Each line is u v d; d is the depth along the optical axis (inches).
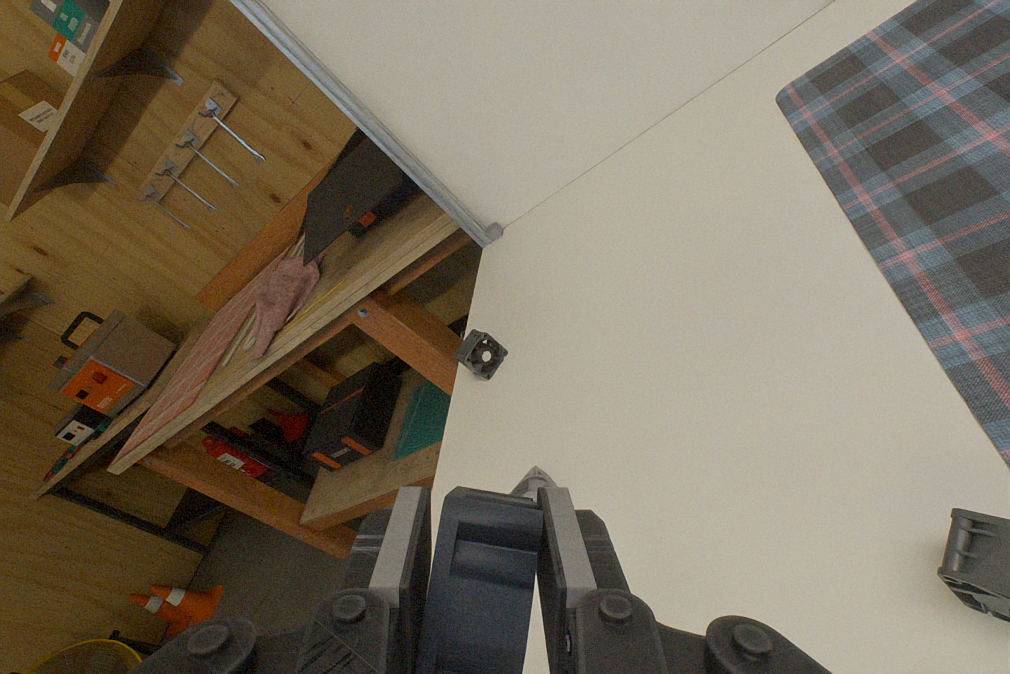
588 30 24.40
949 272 12.60
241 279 81.27
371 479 71.56
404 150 29.23
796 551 11.32
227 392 52.17
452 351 48.91
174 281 84.83
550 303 23.79
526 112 27.34
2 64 62.91
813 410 12.86
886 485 10.94
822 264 15.17
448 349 48.59
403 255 37.54
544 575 4.34
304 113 62.48
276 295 45.94
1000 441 10.13
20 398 113.04
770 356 14.54
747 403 14.18
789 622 10.68
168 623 116.23
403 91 27.27
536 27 24.54
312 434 79.78
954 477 10.29
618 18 23.94
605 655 2.98
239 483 74.48
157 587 103.40
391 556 3.86
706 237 19.26
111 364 77.81
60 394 112.68
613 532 14.63
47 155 59.40
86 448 90.73
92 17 50.86
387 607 3.31
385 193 35.92
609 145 28.08
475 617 4.01
